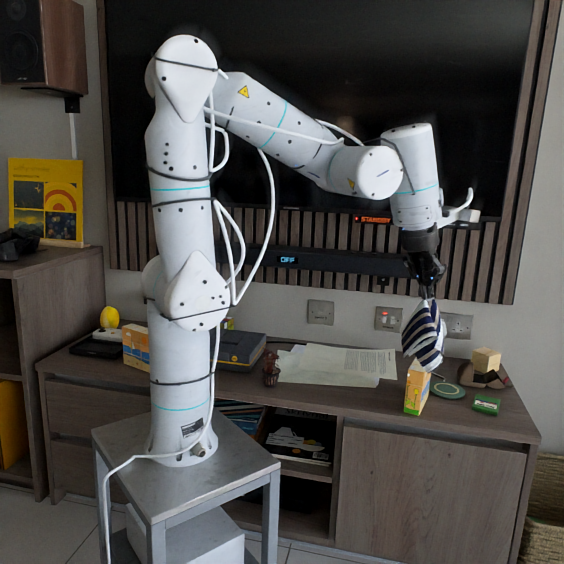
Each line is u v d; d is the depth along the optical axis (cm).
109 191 170.7
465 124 132.5
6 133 178.2
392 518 128.9
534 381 155.0
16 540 142.2
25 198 178.6
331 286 160.2
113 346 155.1
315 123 93.6
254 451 103.7
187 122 77.9
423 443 121.8
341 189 96.4
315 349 159.8
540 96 133.6
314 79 138.8
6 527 147.0
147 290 94.5
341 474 129.3
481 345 156.2
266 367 134.6
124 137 156.4
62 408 146.2
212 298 86.2
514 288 147.6
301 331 169.5
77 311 168.2
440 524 126.0
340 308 164.3
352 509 131.1
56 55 147.3
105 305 185.0
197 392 97.3
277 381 134.0
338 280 159.1
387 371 146.3
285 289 167.3
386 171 88.6
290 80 140.4
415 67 132.1
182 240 82.7
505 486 119.5
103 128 166.4
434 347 104.5
